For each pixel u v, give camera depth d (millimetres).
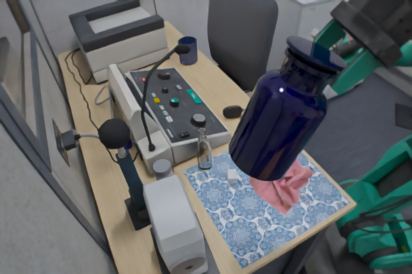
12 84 625
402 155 721
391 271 1090
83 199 675
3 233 239
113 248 656
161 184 496
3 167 297
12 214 273
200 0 1528
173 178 507
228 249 642
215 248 645
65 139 673
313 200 712
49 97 761
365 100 2083
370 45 288
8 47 769
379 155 1720
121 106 791
